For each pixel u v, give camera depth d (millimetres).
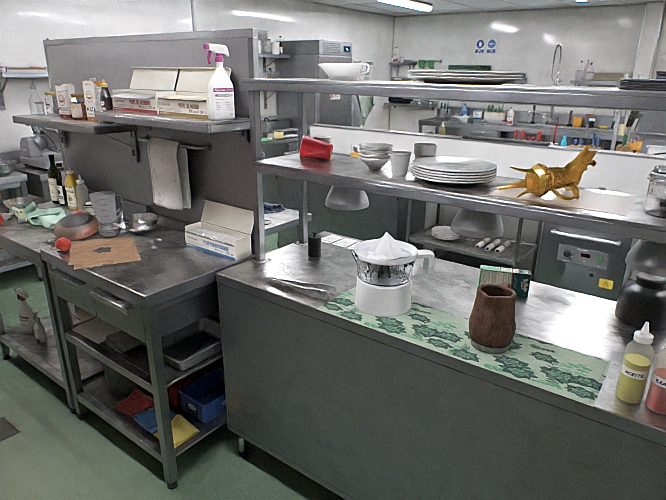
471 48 7817
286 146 5960
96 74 2591
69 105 2573
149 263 2056
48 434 2391
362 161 1959
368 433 1700
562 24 6982
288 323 1795
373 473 1738
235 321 1980
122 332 2212
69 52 2691
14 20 4055
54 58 2800
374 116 8609
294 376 1854
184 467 2209
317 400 1812
